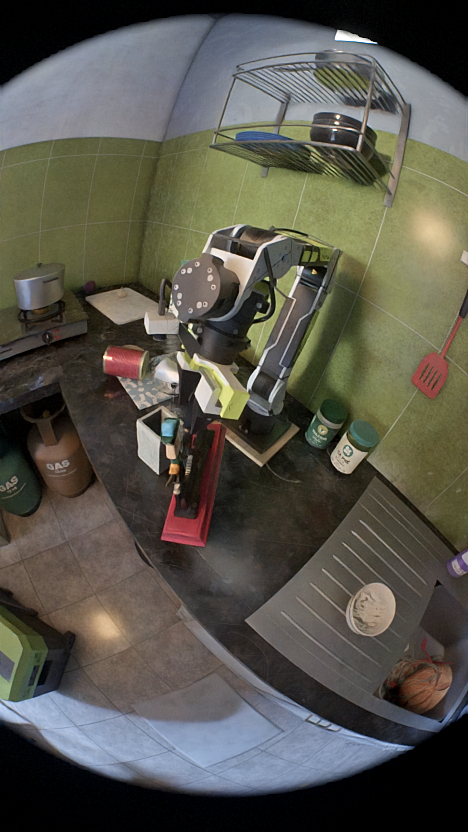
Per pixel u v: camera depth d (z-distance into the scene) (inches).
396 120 8.45
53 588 31.40
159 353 34.08
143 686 22.06
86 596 32.87
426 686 6.66
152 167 36.53
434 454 20.28
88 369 28.82
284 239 9.74
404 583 15.73
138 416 25.26
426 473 21.35
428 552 18.22
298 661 10.89
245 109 18.86
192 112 24.37
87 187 31.76
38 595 28.91
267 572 16.46
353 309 23.24
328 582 16.06
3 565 29.61
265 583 15.76
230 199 28.65
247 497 21.19
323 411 24.87
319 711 7.04
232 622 13.16
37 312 30.58
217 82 17.19
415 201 13.27
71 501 46.23
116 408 25.36
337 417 24.23
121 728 12.22
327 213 20.67
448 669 6.97
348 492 23.32
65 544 39.02
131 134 27.67
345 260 21.74
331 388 28.40
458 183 8.53
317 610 14.19
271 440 25.16
